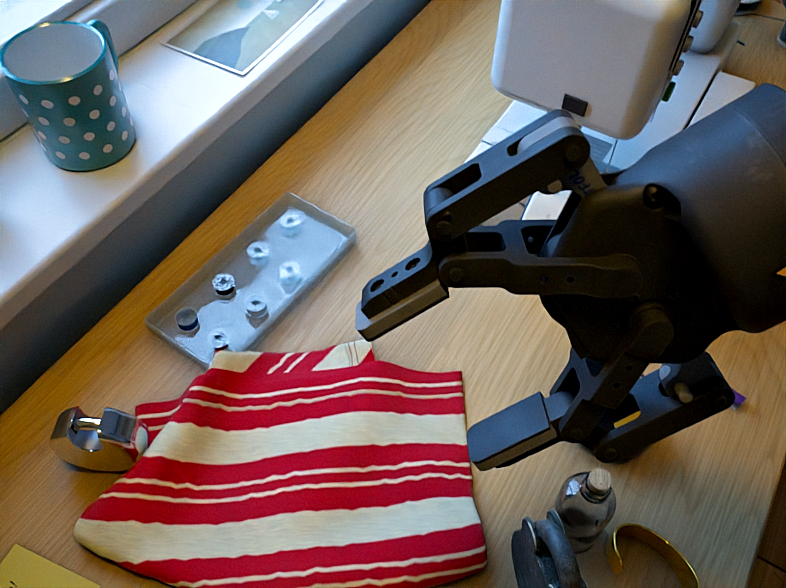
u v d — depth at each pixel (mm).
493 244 274
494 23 981
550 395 316
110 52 608
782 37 960
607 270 250
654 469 609
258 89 731
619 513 586
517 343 679
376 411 604
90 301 704
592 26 543
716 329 277
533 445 303
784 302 238
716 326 276
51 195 626
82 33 617
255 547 544
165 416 615
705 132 245
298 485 566
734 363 672
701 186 234
